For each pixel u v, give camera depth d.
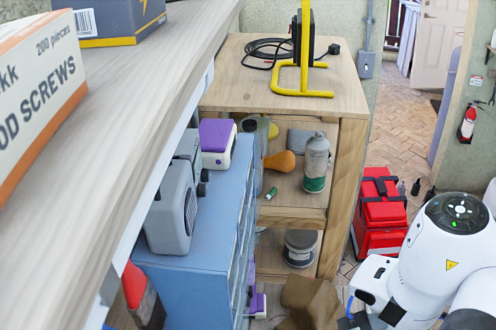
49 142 0.152
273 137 1.307
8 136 0.120
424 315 0.363
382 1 1.345
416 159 3.106
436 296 0.339
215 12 0.307
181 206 0.491
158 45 0.242
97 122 0.163
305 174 1.061
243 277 0.757
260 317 1.037
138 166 0.144
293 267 1.278
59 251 0.103
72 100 0.172
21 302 0.087
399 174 2.952
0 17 0.236
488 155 2.487
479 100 2.228
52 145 0.149
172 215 0.480
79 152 0.144
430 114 3.736
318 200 1.058
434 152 2.909
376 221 2.088
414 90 4.199
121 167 0.135
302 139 1.293
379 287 0.416
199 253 0.543
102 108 0.173
